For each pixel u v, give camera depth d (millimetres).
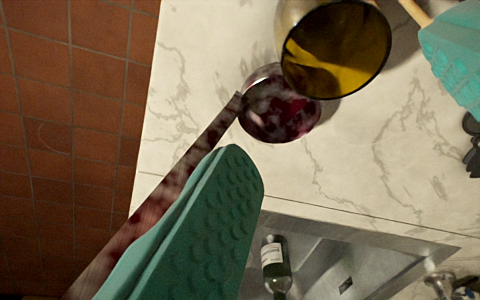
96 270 160
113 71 1364
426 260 611
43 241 2180
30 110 1489
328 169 452
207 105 377
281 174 457
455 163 447
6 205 1927
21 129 1560
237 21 314
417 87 366
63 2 1183
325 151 429
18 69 1355
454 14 61
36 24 1235
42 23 1232
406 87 366
